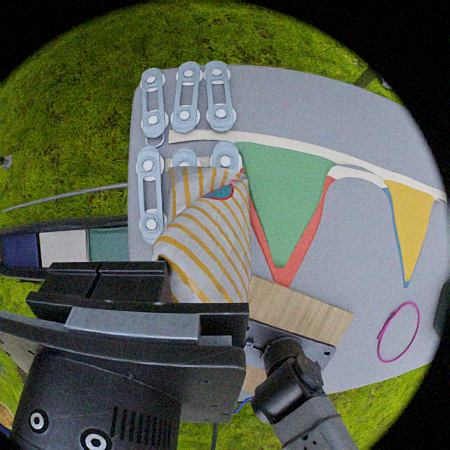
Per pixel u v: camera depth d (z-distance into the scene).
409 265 0.293
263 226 0.328
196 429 1.265
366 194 0.293
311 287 0.331
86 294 0.077
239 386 0.059
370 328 0.324
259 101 0.296
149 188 0.343
